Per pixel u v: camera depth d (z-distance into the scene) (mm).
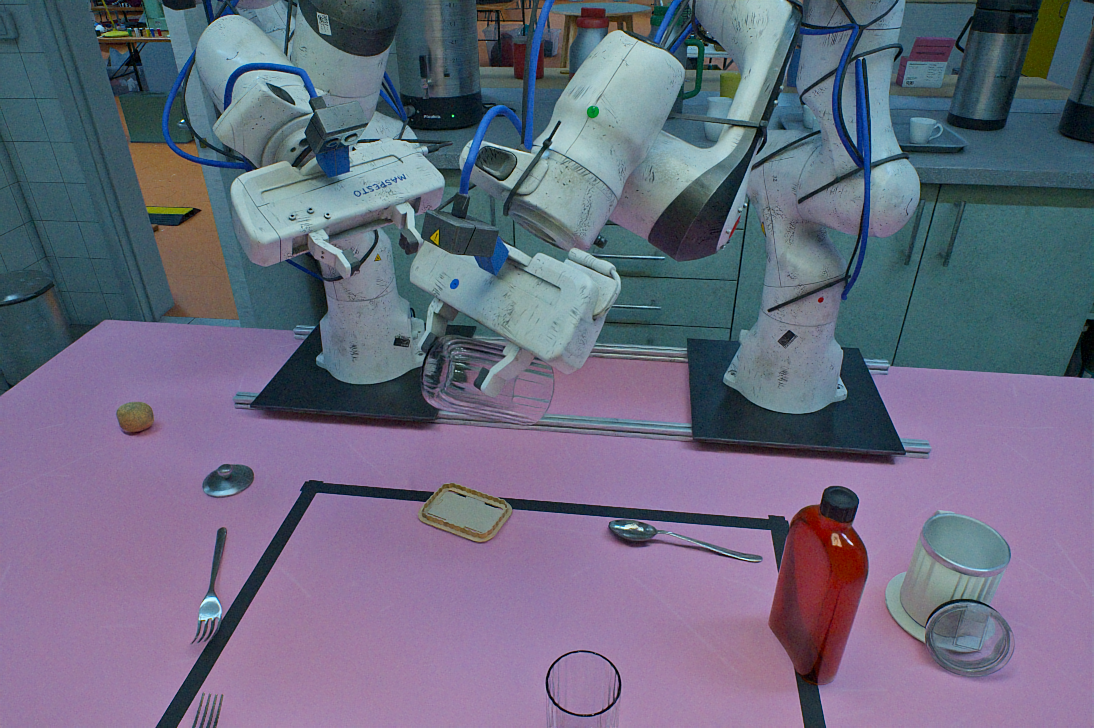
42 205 2745
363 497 987
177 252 3664
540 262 585
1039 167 1693
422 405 1127
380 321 1149
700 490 994
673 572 869
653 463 1044
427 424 1129
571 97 593
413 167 722
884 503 968
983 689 731
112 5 7152
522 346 569
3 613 821
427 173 723
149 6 5181
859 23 839
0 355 2499
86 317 2989
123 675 753
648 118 593
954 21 5656
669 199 649
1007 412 1143
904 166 888
